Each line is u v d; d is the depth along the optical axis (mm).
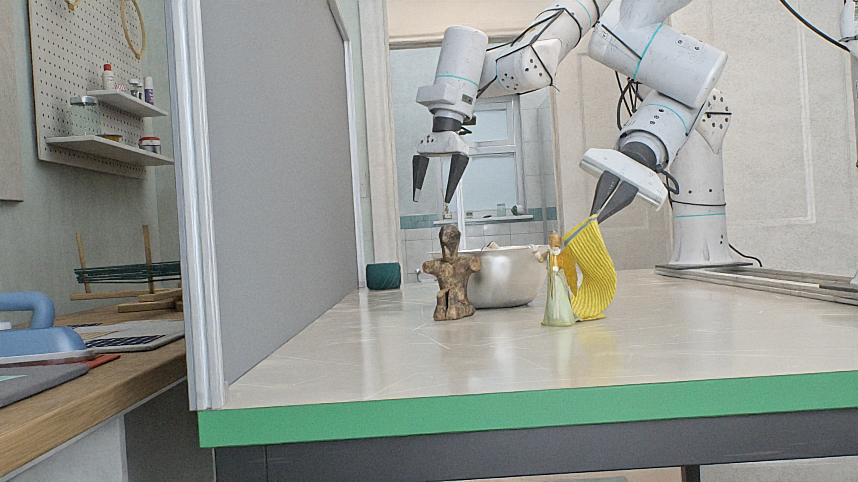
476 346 1014
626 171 1321
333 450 723
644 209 4083
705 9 2651
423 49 6493
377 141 2744
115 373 933
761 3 2650
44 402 771
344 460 724
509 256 1466
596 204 1276
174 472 1301
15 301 1012
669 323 1126
